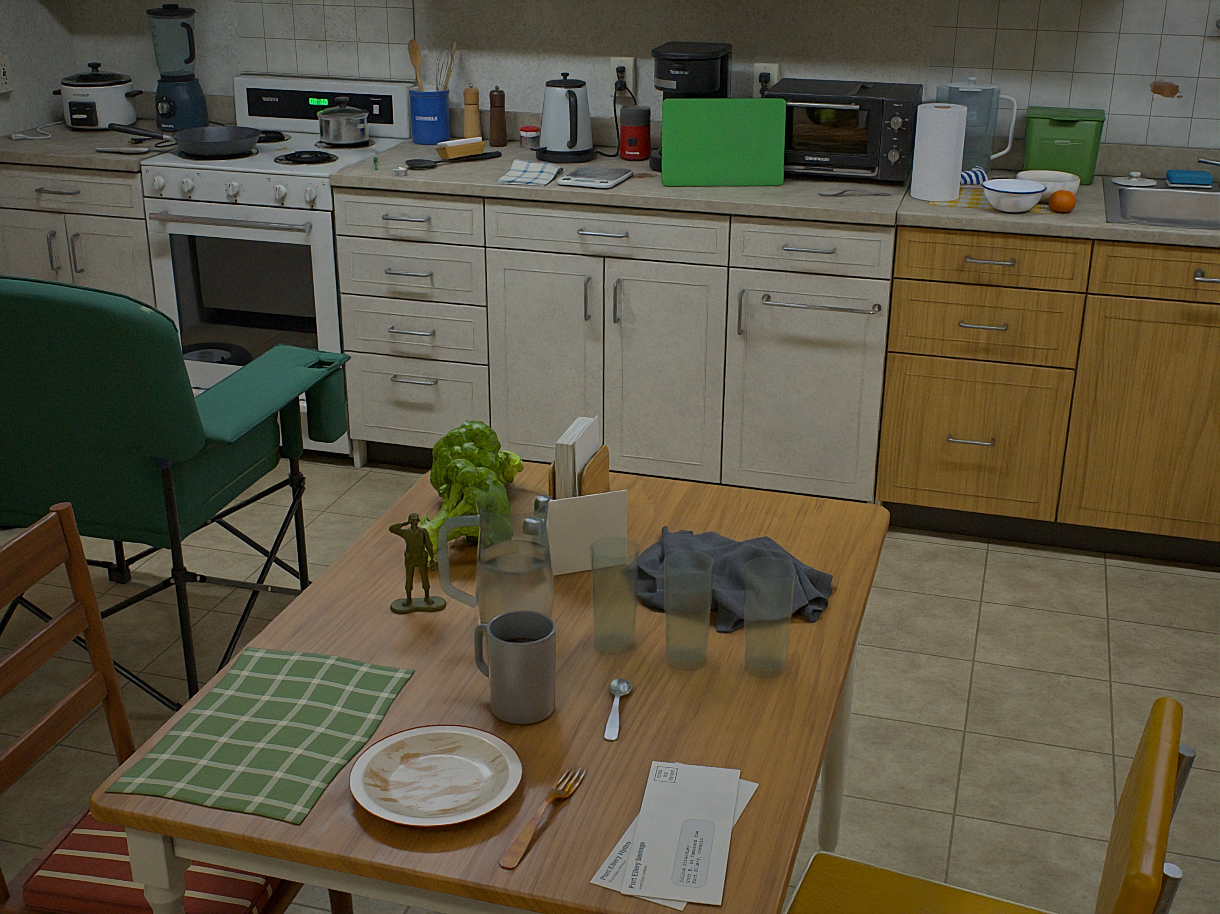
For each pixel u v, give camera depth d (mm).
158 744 1763
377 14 4509
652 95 4366
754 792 1680
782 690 1885
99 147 4393
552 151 4203
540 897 1513
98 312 2690
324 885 1658
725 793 1674
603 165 4172
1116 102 3994
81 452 2930
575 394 4103
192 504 3063
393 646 1985
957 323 3727
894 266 3721
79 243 4397
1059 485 3809
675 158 3890
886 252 3701
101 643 2144
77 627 2101
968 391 3784
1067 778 2961
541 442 4191
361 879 1638
